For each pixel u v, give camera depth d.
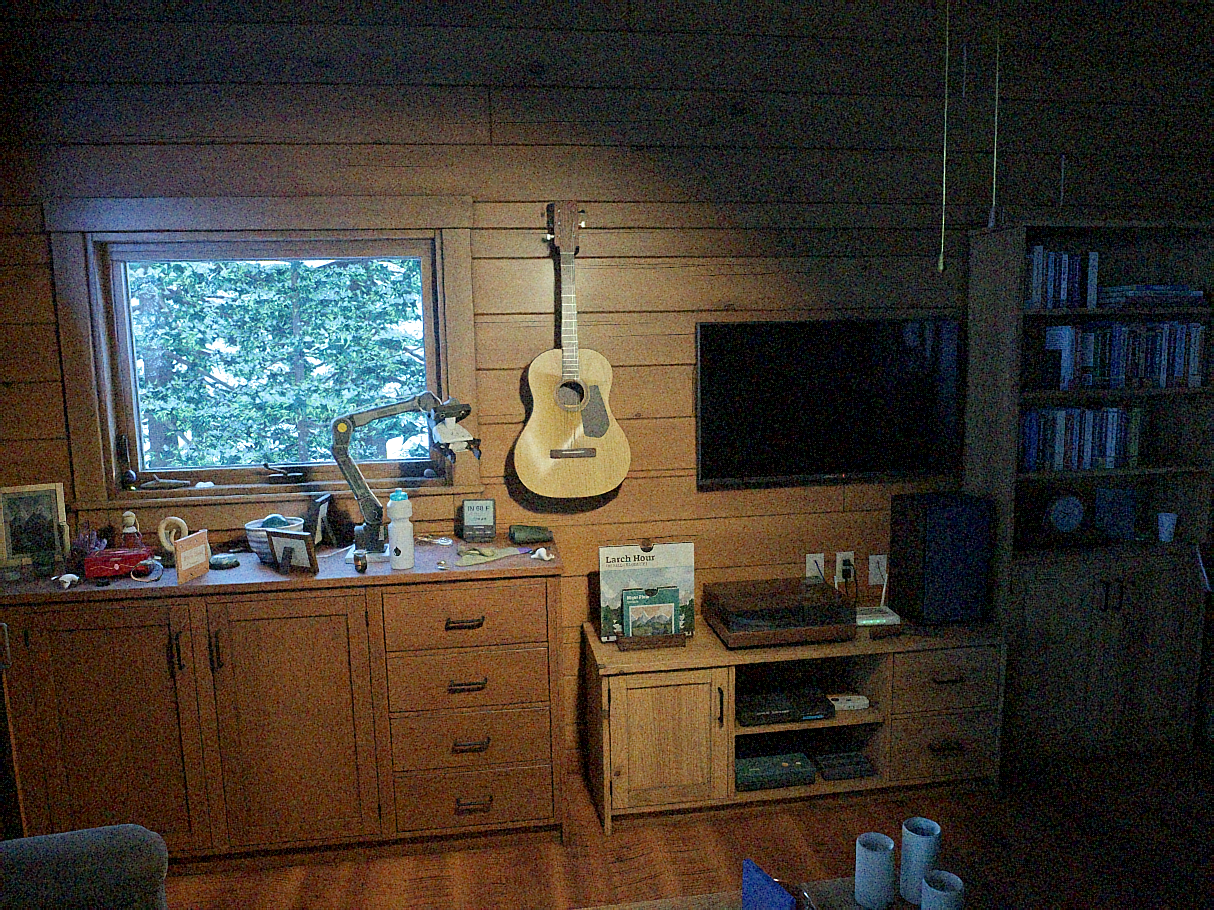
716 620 2.929
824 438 3.106
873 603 3.275
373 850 2.686
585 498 3.097
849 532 3.262
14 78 2.652
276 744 2.575
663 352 3.067
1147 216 3.268
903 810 2.906
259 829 2.594
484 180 2.902
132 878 1.665
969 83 3.097
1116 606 3.100
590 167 2.946
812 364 3.063
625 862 2.653
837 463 3.126
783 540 3.228
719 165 3.008
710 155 2.999
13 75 2.651
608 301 3.015
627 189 2.974
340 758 2.609
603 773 2.772
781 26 2.974
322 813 2.624
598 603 3.156
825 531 3.247
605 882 2.556
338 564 2.658
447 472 3.015
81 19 2.659
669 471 3.128
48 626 2.427
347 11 2.768
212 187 2.781
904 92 3.067
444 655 2.605
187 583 2.471
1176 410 3.230
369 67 2.801
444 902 2.475
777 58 2.987
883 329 3.084
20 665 2.430
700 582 3.202
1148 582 3.115
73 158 2.709
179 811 2.559
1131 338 3.012
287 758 2.585
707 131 2.985
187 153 2.756
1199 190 3.285
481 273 2.940
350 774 2.620
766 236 3.065
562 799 2.722
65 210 2.703
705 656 2.770
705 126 2.982
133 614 2.457
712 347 3.002
